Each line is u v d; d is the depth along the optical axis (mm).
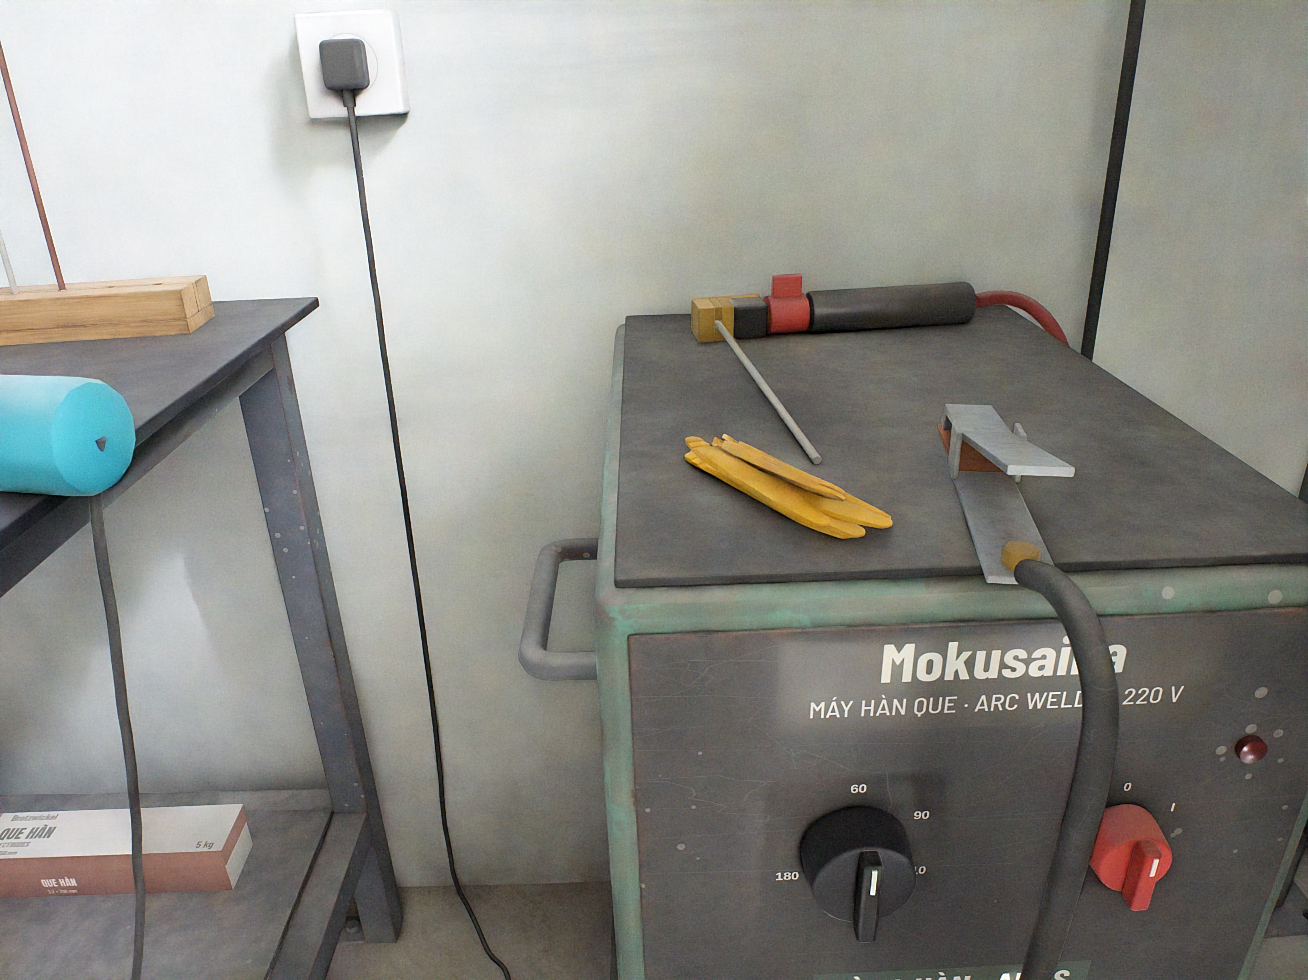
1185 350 931
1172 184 863
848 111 833
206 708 1093
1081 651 317
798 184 859
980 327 747
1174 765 428
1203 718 417
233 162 841
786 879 451
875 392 607
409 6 791
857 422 558
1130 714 414
